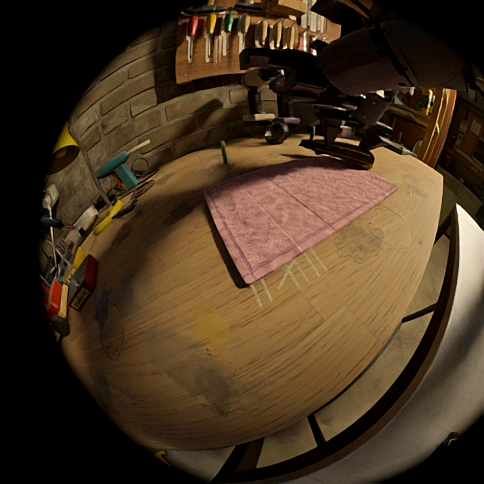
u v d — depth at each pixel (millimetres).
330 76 60
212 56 135
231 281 104
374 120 154
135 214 156
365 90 63
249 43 143
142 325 65
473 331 62
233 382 57
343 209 157
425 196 229
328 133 187
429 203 211
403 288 102
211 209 150
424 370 62
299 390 57
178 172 250
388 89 51
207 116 321
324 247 128
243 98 342
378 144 207
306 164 238
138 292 82
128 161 217
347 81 59
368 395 497
